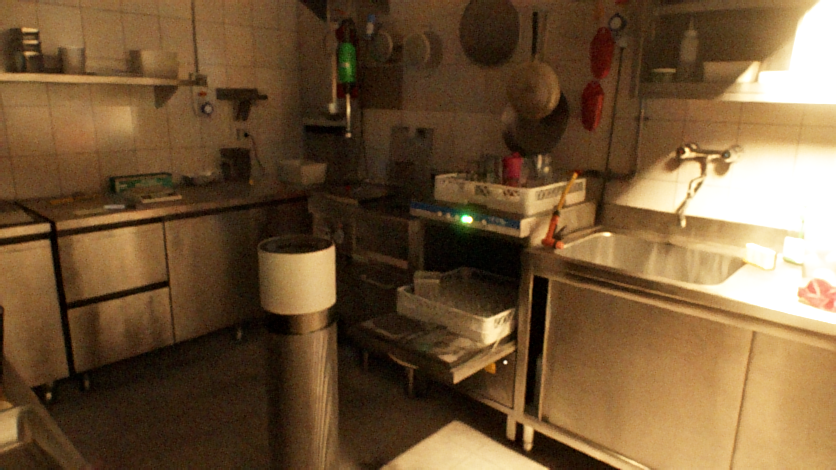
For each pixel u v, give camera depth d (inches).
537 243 87.08
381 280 106.01
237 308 124.05
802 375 62.29
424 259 101.15
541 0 103.97
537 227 86.25
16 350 94.14
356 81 137.33
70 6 114.49
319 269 67.74
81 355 101.84
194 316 116.82
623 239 93.95
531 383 91.74
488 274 106.17
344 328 133.55
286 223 129.71
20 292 93.11
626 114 96.69
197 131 138.46
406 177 130.82
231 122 144.65
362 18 136.61
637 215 97.26
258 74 147.89
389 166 134.30
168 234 109.77
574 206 94.16
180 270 112.85
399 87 132.24
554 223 86.50
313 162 143.33
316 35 149.41
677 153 87.83
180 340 115.46
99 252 101.05
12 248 91.21
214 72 139.03
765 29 80.64
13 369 45.08
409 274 100.93
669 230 93.97
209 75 138.24
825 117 77.96
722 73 75.76
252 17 143.89
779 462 65.34
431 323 91.78
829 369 60.46
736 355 65.84
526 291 84.23
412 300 93.59
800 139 80.34
